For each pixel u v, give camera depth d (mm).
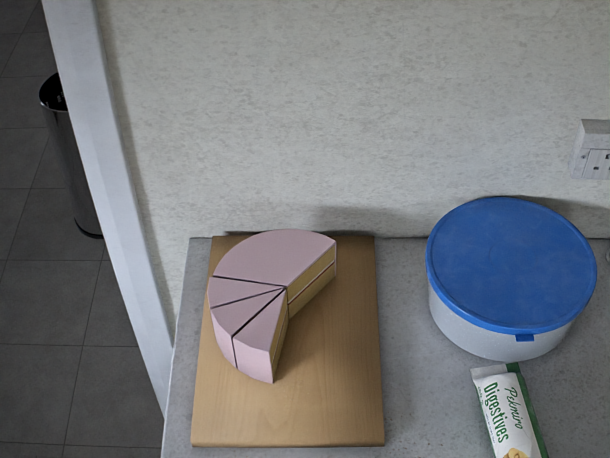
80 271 2241
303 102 1024
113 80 967
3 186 2435
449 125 1073
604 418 1049
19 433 1879
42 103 2041
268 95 1010
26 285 2187
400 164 1120
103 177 1067
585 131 1060
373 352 1068
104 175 1065
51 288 2190
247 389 1012
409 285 1172
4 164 2502
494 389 994
